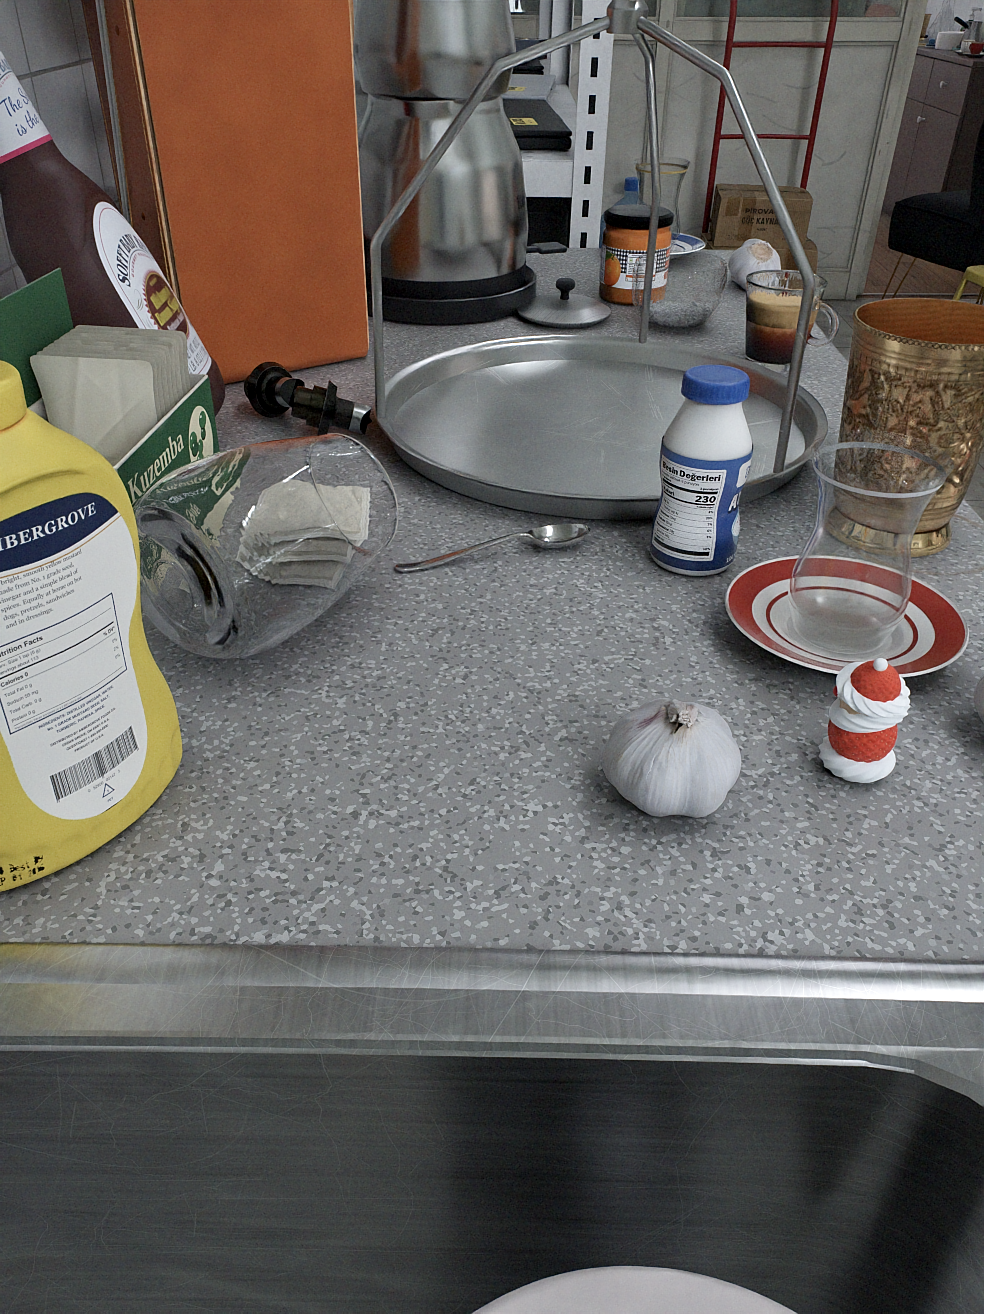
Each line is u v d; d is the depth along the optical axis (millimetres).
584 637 512
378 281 651
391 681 479
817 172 4174
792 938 356
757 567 542
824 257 4351
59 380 544
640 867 382
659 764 380
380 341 671
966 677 488
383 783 419
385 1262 370
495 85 886
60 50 767
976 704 442
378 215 916
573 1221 357
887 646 501
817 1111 327
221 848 388
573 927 358
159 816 402
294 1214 357
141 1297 382
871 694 398
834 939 356
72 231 601
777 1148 336
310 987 333
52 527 325
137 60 669
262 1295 381
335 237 795
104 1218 359
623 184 4204
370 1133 335
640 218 960
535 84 1794
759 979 337
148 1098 328
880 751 410
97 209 625
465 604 537
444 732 447
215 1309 385
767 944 353
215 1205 355
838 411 775
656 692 474
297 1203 354
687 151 4136
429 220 904
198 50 683
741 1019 325
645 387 803
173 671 483
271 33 704
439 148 616
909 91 5476
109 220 633
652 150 742
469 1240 363
